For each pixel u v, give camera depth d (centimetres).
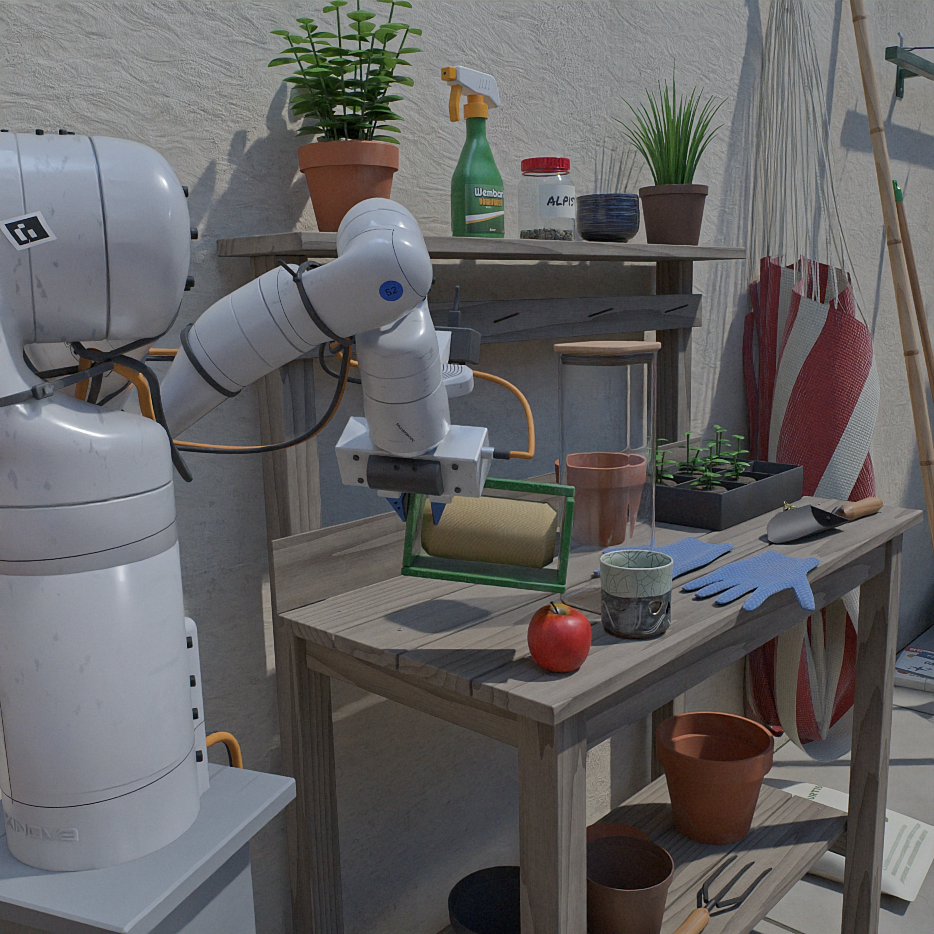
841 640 224.1
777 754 246.8
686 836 167.3
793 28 199.2
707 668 116.2
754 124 207.2
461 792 158.1
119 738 44.1
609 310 150.6
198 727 50.8
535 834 96.6
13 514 41.5
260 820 49.6
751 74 204.1
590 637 96.1
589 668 97.2
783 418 200.2
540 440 163.9
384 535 127.8
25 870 44.6
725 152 199.4
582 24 160.7
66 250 40.1
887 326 276.7
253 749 126.1
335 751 136.8
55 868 44.5
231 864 50.7
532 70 152.7
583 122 163.6
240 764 58.3
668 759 163.7
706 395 203.8
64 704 43.0
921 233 289.7
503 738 99.3
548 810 94.9
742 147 204.4
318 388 127.9
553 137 158.2
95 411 43.9
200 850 46.0
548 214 140.6
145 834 45.5
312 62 114.5
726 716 175.9
